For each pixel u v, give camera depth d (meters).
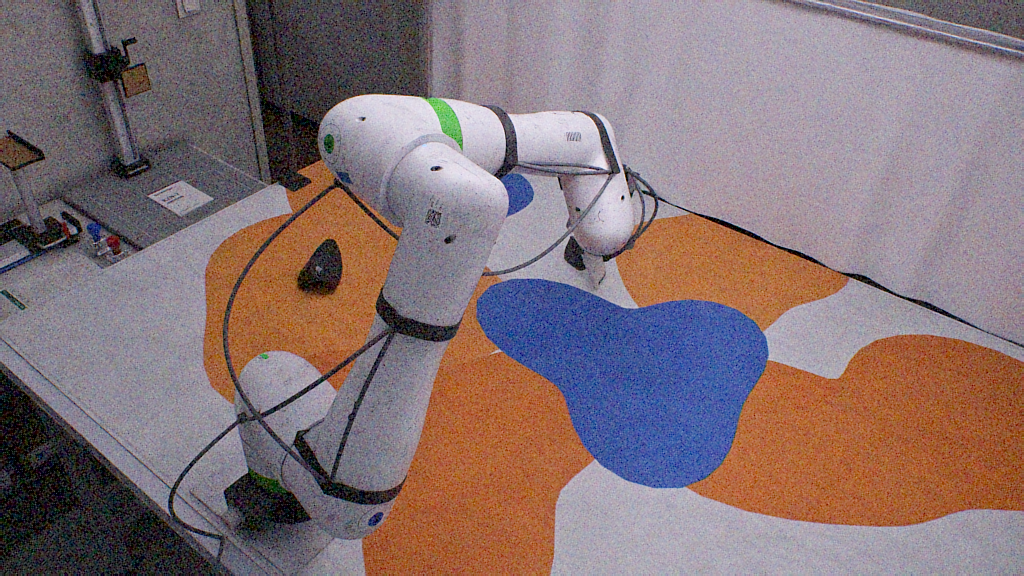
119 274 1.635
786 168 1.728
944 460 1.339
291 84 3.930
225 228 1.783
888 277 1.703
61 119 1.977
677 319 1.602
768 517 1.232
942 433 1.388
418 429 0.948
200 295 1.594
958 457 1.346
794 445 1.351
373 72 3.510
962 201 1.530
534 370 1.466
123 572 2.012
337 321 1.550
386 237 1.783
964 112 1.455
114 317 1.530
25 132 1.917
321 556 1.143
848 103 1.577
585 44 1.905
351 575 1.122
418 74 3.095
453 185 0.821
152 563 2.075
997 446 1.370
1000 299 1.566
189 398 1.373
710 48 1.704
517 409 1.387
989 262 1.555
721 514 1.232
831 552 1.187
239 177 2.123
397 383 0.899
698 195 1.898
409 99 0.979
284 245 1.741
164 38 2.116
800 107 1.644
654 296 1.658
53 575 2.036
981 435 1.388
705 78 1.745
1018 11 1.940
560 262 1.738
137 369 1.422
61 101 1.958
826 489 1.280
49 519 2.165
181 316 1.541
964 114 1.456
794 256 1.797
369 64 3.501
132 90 1.875
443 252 0.835
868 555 1.186
